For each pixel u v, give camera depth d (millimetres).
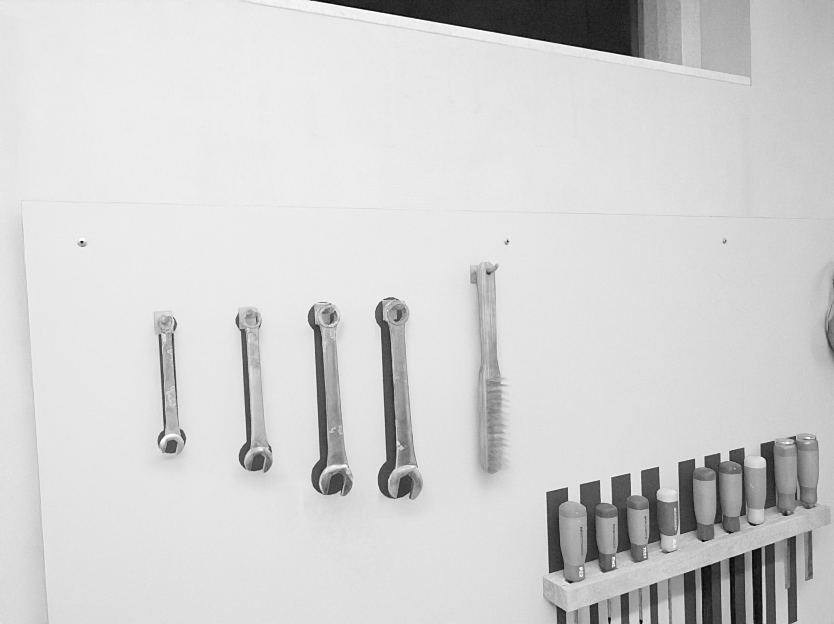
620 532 951
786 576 1082
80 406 624
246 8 720
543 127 912
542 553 885
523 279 863
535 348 874
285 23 741
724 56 1159
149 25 675
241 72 719
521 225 860
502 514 853
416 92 819
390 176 804
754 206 1124
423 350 795
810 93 1192
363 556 763
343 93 774
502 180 881
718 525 1039
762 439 1097
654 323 976
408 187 816
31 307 604
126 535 645
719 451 1047
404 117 812
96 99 653
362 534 762
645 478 972
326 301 737
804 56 1182
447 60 839
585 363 915
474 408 831
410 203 818
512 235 854
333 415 714
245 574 700
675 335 997
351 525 755
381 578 774
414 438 791
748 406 1079
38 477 611
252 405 675
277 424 713
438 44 833
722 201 1086
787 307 1122
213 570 684
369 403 763
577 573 857
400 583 786
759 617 1045
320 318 708
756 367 1086
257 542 705
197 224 671
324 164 765
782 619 1130
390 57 802
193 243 669
